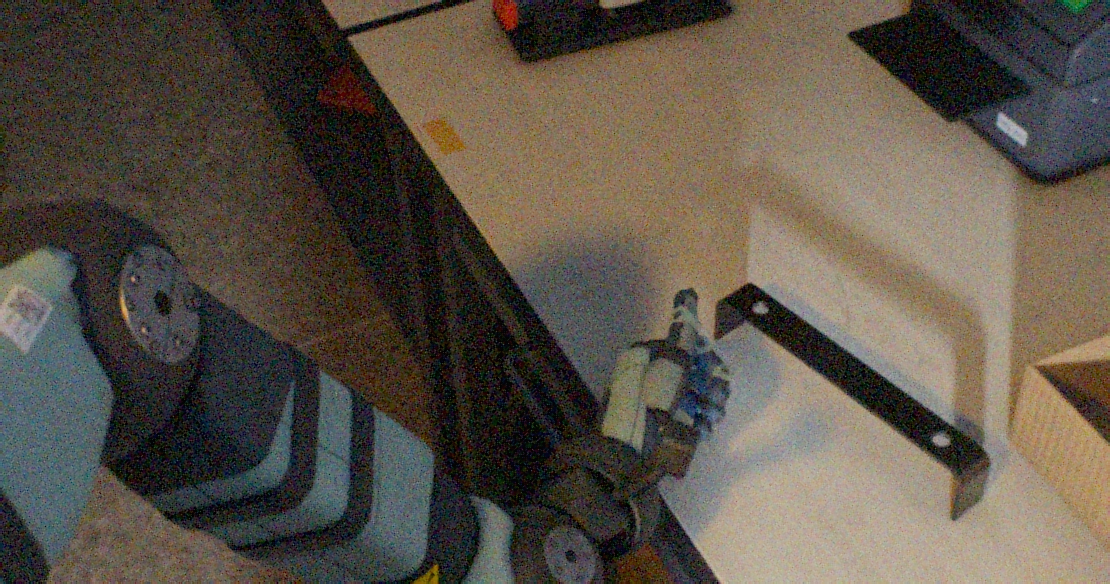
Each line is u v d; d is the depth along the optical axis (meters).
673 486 0.837
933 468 0.839
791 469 0.843
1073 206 1.009
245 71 2.793
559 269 0.981
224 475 0.515
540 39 1.156
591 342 0.928
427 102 1.133
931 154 1.059
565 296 0.961
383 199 2.115
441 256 1.354
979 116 1.060
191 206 2.489
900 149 1.065
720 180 1.046
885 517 0.814
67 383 0.419
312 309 2.283
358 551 0.583
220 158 2.588
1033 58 0.983
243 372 0.513
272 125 2.657
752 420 0.873
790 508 0.822
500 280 0.999
